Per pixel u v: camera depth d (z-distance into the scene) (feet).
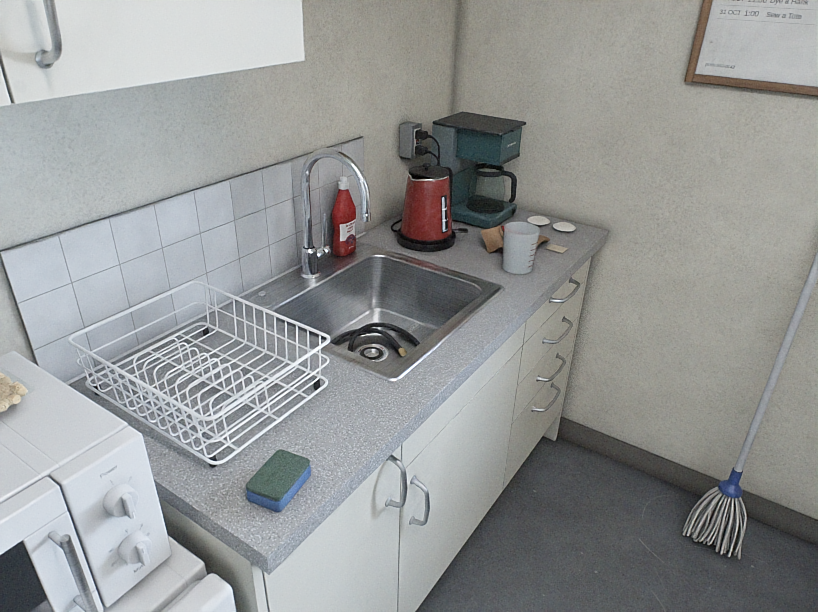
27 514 2.314
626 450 7.517
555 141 6.479
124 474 2.647
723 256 5.986
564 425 7.905
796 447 6.335
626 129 6.022
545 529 6.718
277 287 5.155
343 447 3.500
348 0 5.085
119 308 4.102
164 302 4.397
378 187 6.249
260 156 4.787
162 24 2.679
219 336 4.485
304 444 3.514
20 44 2.244
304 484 3.247
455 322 4.729
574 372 7.516
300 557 3.367
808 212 5.430
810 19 4.860
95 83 2.513
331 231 5.770
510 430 6.086
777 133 5.324
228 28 2.966
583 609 5.895
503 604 5.920
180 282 4.464
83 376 4.015
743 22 5.114
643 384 7.045
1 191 3.308
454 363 4.260
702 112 5.587
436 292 5.565
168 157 4.105
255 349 4.349
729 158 5.613
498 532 6.666
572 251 5.975
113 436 2.643
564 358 6.652
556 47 6.086
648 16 5.523
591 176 6.410
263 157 4.816
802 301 5.506
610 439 7.586
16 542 2.310
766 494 6.732
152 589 2.942
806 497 6.489
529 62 6.298
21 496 2.341
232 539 2.988
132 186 3.947
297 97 4.929
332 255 5.734
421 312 5.746
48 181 3.499
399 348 5.322
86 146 3.621
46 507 2.374
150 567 2.951
